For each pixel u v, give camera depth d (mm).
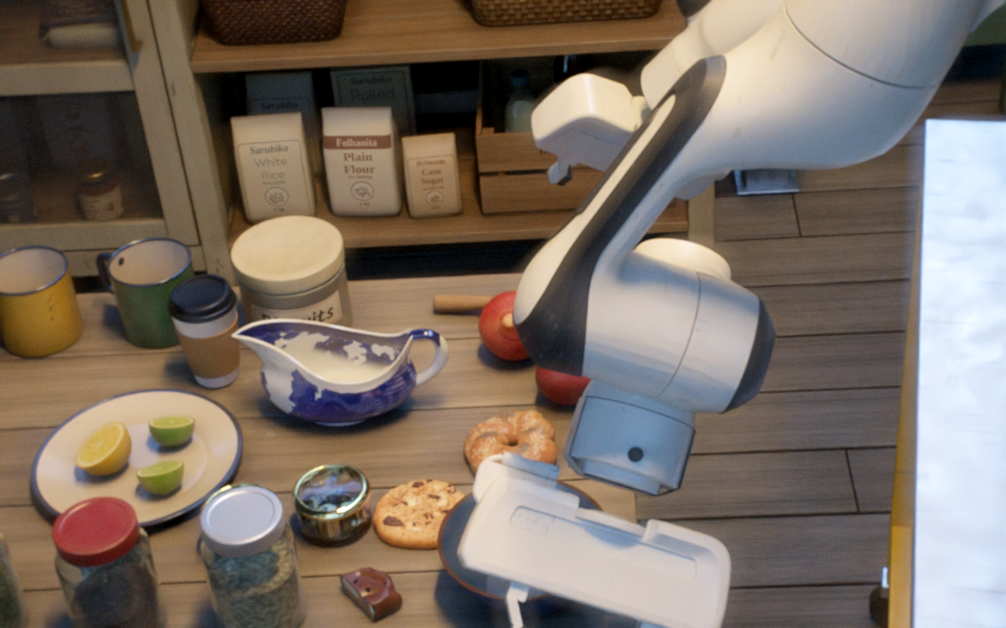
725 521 2740
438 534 1531
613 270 1207
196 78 2960
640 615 1316
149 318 1838
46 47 2985
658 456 1309
